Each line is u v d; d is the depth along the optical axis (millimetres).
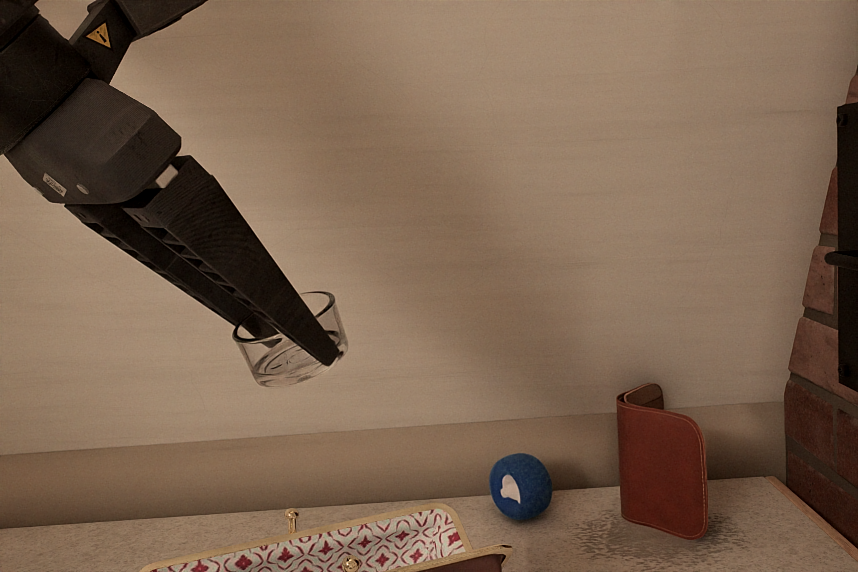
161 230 377
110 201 345
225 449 842
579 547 702
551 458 844
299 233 716
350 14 617
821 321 744
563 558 684
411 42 630
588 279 751
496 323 774
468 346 788
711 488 807
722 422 840
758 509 752
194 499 848
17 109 341
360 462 844
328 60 635
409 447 842
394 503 825
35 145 342
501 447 842
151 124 336
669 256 741
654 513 721
